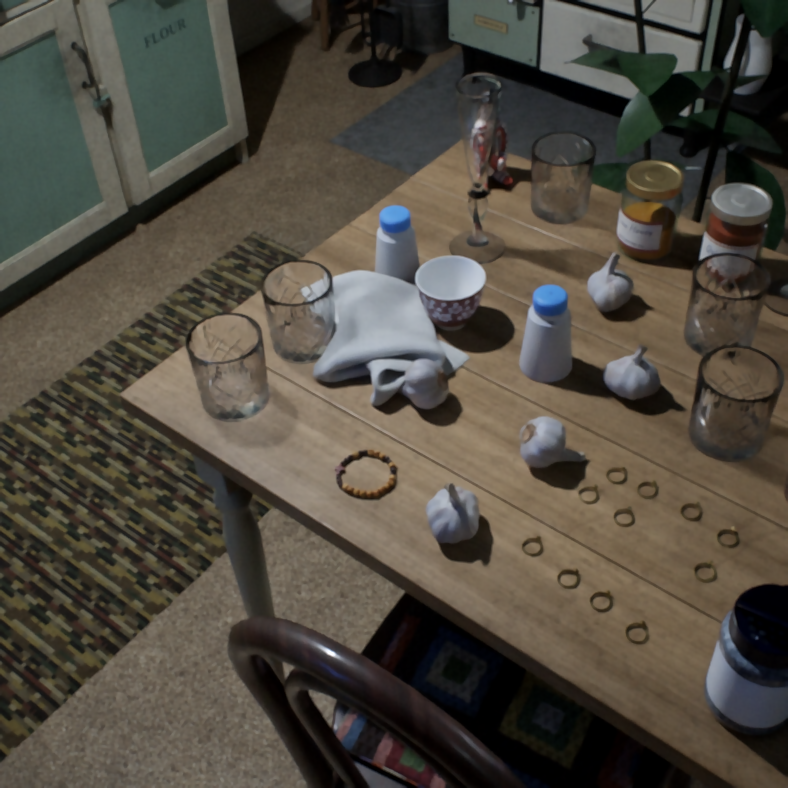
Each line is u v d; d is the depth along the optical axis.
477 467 1.149
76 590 1.970
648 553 1.057
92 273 2.663
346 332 1.259
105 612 1.932
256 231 2.756
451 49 3.411
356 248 1.439
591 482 1.126
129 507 2.107
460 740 0.792
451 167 1.569
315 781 1.205
